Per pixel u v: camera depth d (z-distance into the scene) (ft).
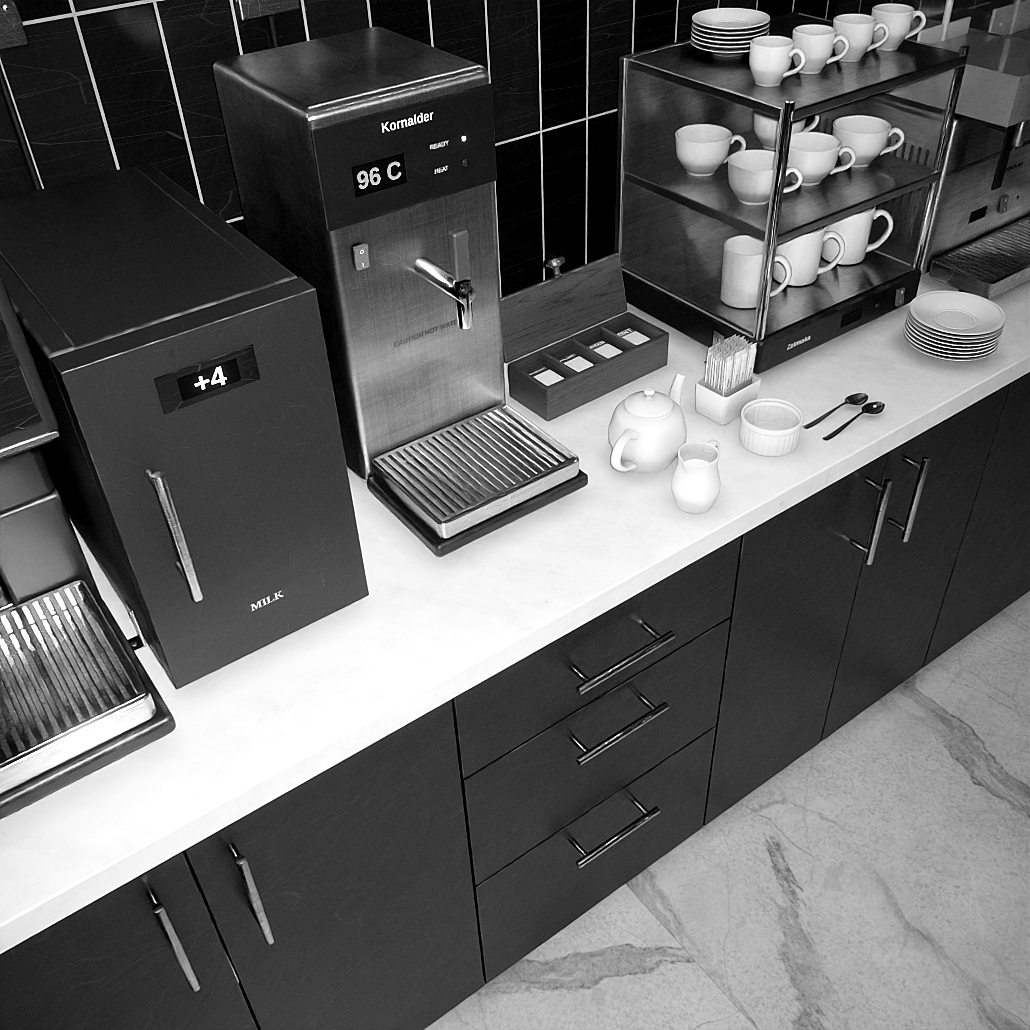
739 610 5.211
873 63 5.058
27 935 3.267
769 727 6.187
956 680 7.633
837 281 5.759
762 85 4.834
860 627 6.253
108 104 4.314
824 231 5.567
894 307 5.868
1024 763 7.040
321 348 3.428
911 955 6.022
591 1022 5.786
